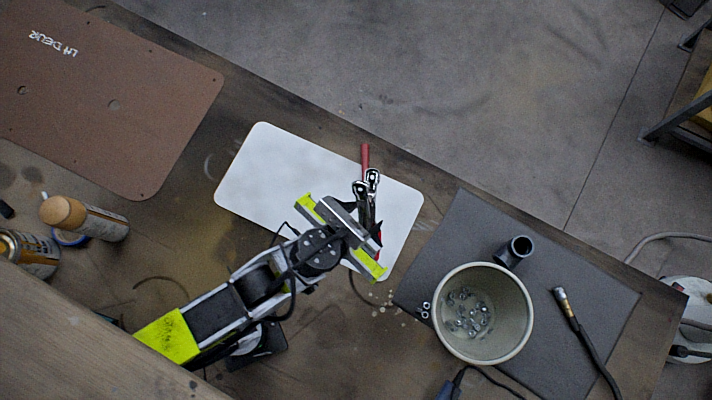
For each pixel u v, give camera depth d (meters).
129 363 0.523
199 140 1.163
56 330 0.532
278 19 2.271
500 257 1.011
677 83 2.180
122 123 1.171
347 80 2.189
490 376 1.025
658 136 2.036
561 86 2.178
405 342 1.043
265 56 2.222
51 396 0.515
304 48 2.232
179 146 1.155
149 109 1.180
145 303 1.066
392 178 1.137
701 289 1.757
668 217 2.024
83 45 1.226
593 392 1.016
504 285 0.982
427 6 2.285
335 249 0.639
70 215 0.896
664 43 2.231
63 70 1.208
